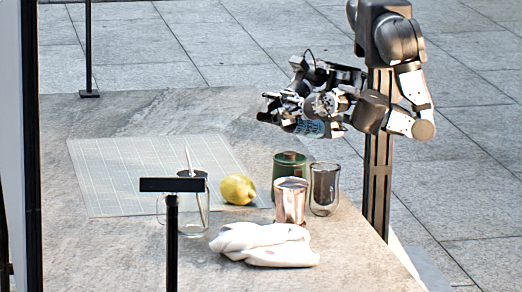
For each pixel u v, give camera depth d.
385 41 3.235
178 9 8.966
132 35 8.267
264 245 2.966
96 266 2.947
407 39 3.233
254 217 3.224
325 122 3.312
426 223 5.243
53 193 3.392
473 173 5.797
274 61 7.652
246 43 8.062
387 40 3.232
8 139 2.935
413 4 9.081
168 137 3.818
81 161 3.621
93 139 3.804
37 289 2.502
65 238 3.104
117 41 8.122
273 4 9.104
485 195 5.534
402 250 3.544
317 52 7.843
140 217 3.230
